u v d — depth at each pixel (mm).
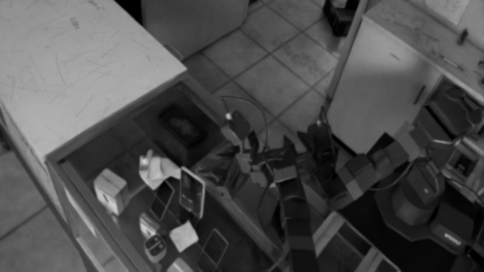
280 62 3070
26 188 2023
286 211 636
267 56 3086
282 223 640
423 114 843
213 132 1276
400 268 1045
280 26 3375
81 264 1841
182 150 1209
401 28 1999
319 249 1044
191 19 2698
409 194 1105
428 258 1079
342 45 3366
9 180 2030
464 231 1092
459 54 1950
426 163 984
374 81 2155
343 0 3667
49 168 1146
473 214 1205
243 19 3304
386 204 1159
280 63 3061
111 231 1019
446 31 2068
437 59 1882
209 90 2731
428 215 1107
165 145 1209
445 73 1843
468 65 1903
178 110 1294
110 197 1208
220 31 3062
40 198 2005
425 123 831
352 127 2416
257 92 2808
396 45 1968
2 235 1843
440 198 1222
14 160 2110
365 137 2378
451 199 1227
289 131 2627
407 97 2054
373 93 2195
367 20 2012
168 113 1278
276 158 734
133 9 2459
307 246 589
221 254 1377
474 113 820
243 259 1496
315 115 2769
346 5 3714
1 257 1780
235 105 2686
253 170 754
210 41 3024
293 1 3667
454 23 2062
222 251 1374
